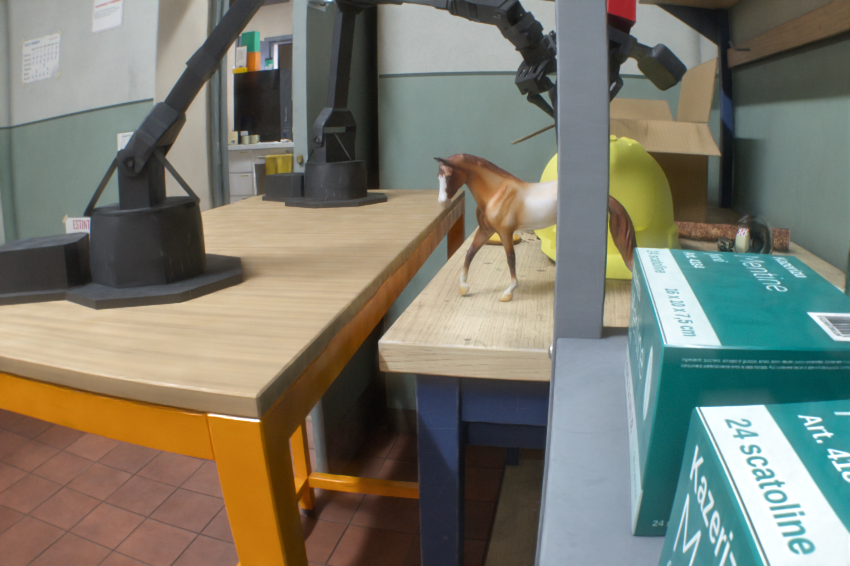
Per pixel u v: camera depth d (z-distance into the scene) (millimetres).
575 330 407
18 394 374
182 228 558
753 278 256
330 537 1570
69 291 517
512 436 582
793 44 872
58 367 356
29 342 396
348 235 842
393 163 1995
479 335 540
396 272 710
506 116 1889
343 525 1631
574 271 398
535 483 1587
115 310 489
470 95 1897
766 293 231
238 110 4177
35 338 406
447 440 550
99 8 2088
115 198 2257
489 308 620
